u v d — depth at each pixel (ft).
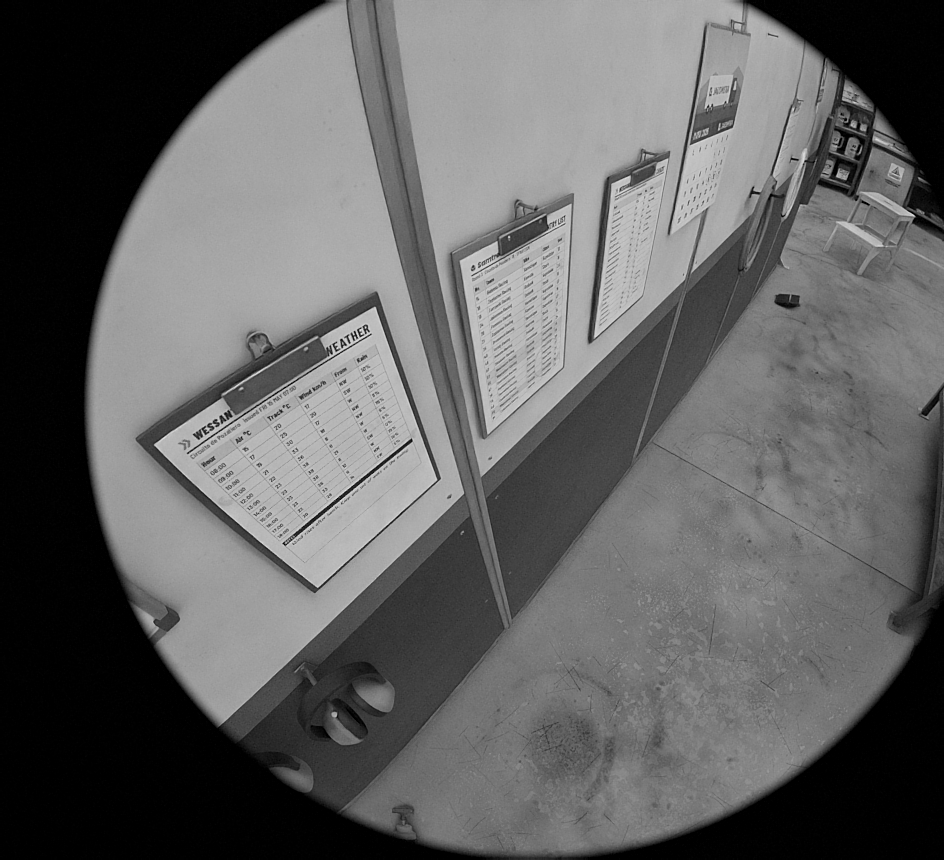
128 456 0.802
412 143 1.042
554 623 4.891
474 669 4.485
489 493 2.539
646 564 5.390
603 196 1.975
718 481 6.274
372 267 1.149
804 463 6.462
